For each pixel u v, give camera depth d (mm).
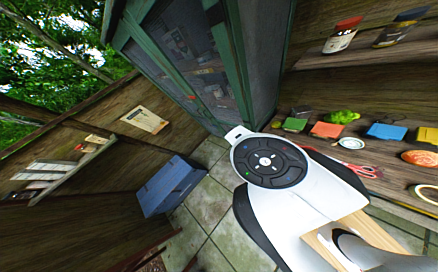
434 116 522
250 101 533
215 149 1892
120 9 376
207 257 1070
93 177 1105
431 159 418
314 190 95
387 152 506
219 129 1260
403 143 505
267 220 120
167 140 1542
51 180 864
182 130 1648
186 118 1586
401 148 497
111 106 934
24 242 634
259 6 298
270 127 837
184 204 1489
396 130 497
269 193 131
